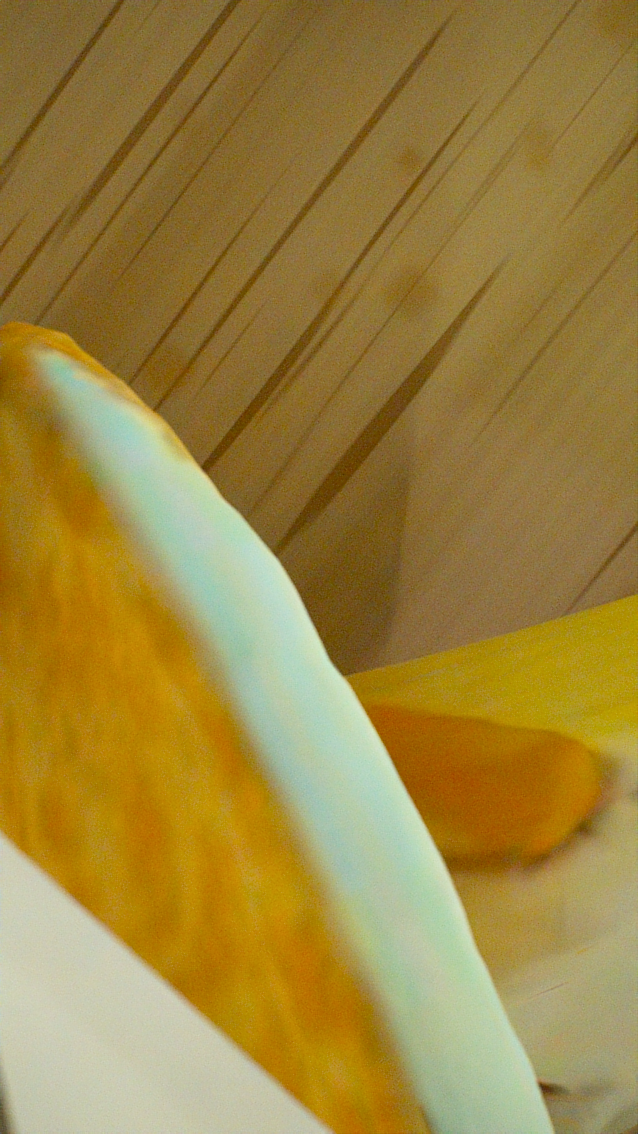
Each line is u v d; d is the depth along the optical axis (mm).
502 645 107
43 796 89
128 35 122
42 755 89
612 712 101
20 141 123
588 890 98
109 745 86
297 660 80
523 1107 75
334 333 125
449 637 128
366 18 122
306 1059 78
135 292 124
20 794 90
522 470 127
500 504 127
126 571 82
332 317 125
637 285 125
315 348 125
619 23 122
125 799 85
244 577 81
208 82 122
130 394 88
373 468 126
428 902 77
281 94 123
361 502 127
